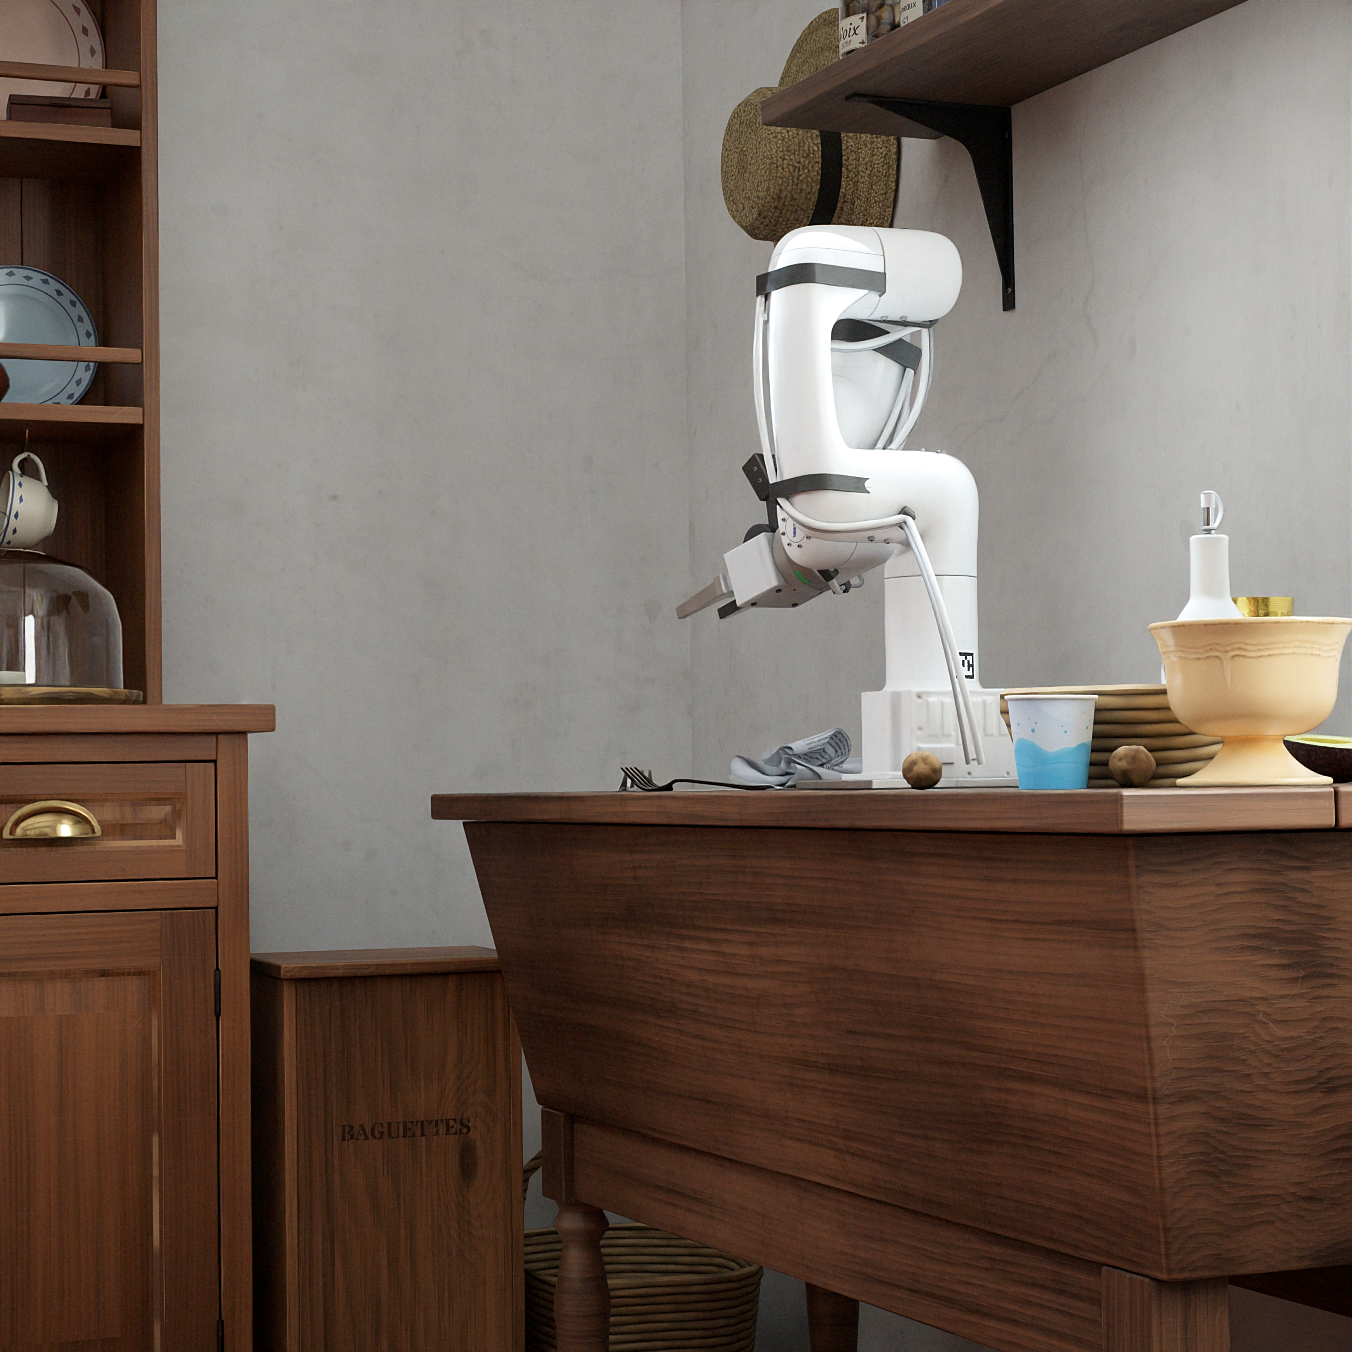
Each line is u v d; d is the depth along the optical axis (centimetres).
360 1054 316.0
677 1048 263.9
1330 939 192.8
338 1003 315.4
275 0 372.4
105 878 307.2
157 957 309.0
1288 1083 193.3
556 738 383.4
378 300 376.2
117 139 339.6
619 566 388.0
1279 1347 264.9
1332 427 257.7
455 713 378.0
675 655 390.7
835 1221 240.2
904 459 245.9
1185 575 279.6
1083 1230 200.9
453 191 380.9
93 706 304.9
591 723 385.4
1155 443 284.5
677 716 390.4
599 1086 285.0
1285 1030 192.5
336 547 372.5
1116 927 188.7
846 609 347.7
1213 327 275.2
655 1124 272.9
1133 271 288.3
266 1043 321.9
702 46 388.2
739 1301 333.0
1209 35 275.9
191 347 366.1
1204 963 189.1
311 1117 313.9
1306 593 261.3
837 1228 239.9
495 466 381.6
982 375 316.8
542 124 386.3
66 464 358.0
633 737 387.8
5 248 356.2
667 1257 367.8
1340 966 193.4
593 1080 286.2
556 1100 297.7
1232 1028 190.8
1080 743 200.7
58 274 358.6
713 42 384.8
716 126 383.9
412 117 379.1
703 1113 261.3
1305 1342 261.2
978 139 310.3
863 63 294.8
